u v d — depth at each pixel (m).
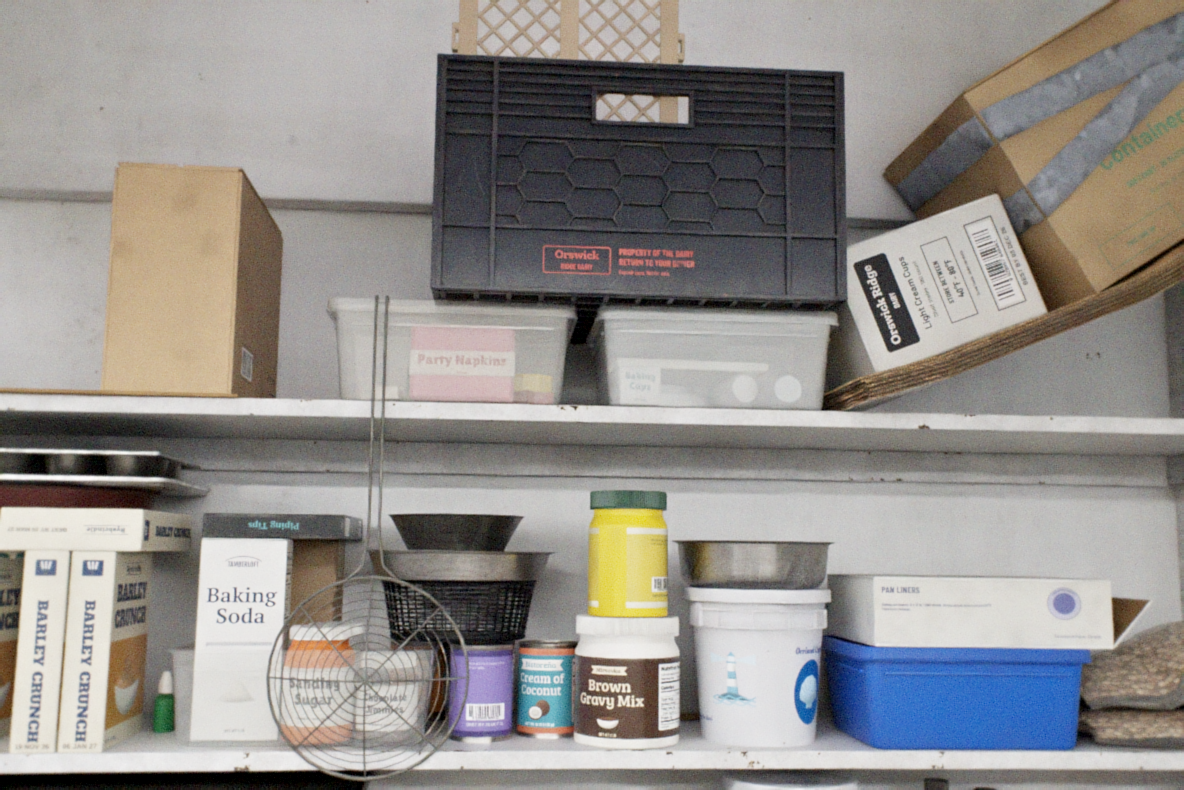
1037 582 1.413
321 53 1.691
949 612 1.401
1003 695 1.388
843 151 1.382
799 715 1.397
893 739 1.375
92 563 1.327
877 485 1.726
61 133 1.646
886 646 1.392
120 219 1.375
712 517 1.700
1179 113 1.458
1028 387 1.764
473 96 1.361
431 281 1.322
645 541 1.399
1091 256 1.423
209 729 1.361
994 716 1.386
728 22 1.748
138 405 1.351
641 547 1.396
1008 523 1.734
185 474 1.647
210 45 1.679
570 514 1.684
